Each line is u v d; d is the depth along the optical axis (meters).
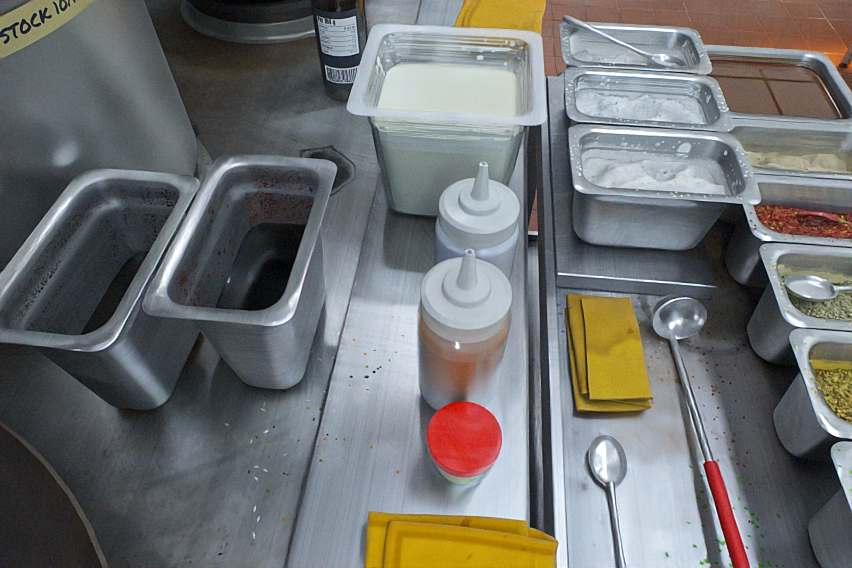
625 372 0.526
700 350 0.567
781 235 0.529
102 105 0.484
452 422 0.423
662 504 0.473
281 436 0.491
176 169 0.602
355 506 0.430
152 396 0.479
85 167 0.492
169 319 0.480
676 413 0.524
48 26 0.420
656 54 0.705
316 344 0.550
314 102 0.803
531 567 0.387
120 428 0.495
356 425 0.471
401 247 0.596
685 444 0.505
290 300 0.396
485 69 0.600
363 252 0.592
